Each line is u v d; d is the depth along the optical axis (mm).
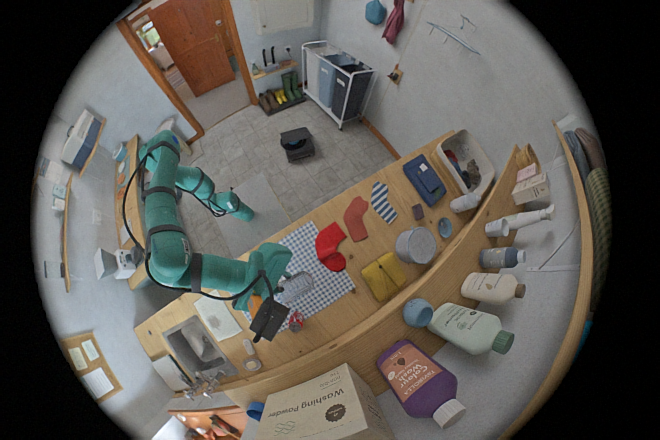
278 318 230
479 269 351
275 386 268
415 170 839
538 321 111
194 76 1604
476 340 164
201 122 1898
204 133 1855
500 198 409
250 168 1778
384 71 1158
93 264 443
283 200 1727
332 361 293
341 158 1859
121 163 894
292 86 1853
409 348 263
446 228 818
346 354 298
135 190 894
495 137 691
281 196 1734
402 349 271
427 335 311
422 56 744
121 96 535
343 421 132
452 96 808
